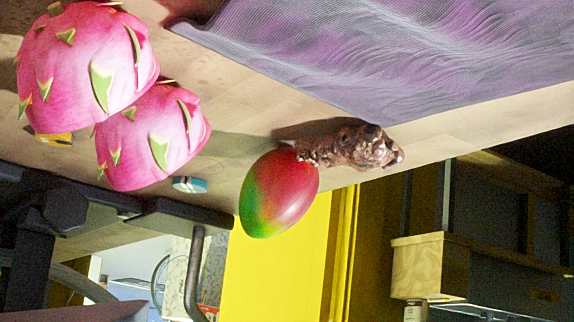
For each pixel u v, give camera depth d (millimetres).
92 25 389
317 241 2704
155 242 6226
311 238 2753
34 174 814
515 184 3005
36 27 393
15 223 999
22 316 76
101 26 391
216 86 530
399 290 2535
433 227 2854
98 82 383
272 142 637
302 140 599
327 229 2659
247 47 424
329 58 448
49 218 780
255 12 404
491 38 397
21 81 391
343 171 695
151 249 6608
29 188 825
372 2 362
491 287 2576
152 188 841
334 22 414
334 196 2701
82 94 383
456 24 382
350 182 727
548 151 3044
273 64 476
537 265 2698
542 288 2762
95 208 885
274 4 400
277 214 594
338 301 2571
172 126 493
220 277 3817
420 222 2816
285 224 603
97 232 1166
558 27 387
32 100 390
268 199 594
